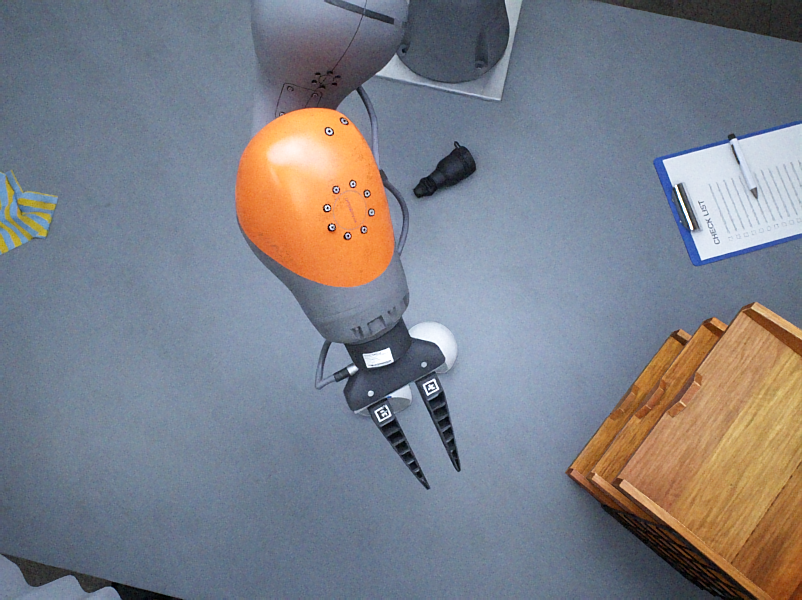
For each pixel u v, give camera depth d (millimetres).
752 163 1175
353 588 1021
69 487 1053
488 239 1147
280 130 472
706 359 862
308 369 1096
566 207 1160
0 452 1064
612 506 1004
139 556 1030
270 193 473
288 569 1027
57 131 1188
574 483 1057
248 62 1220
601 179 1172
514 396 1087
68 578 1007
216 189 1165
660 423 844
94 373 1093
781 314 1120
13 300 1119
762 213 1155
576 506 1050
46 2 1246
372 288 528
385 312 542
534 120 1197
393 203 1161
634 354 1104
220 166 1175
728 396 852
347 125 493
